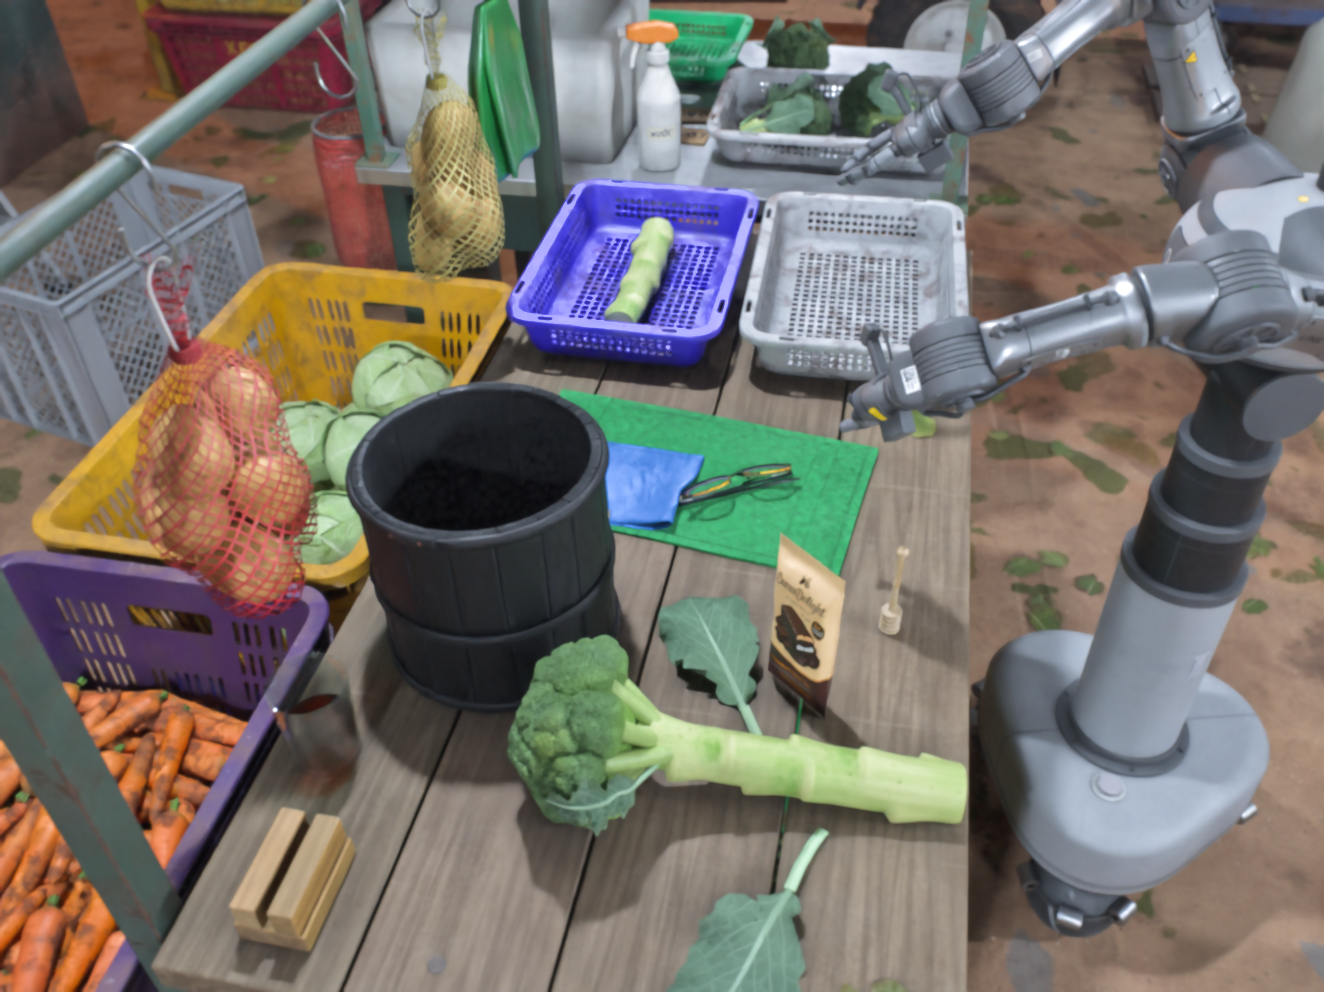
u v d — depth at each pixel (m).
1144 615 1.488
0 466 2.635
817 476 1.319
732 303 1.614
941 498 1.294
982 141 3.874
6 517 2.501
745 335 1.414
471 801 1.001
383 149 1.973
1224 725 1.709
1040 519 2.443
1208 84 1.244
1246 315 0.881
